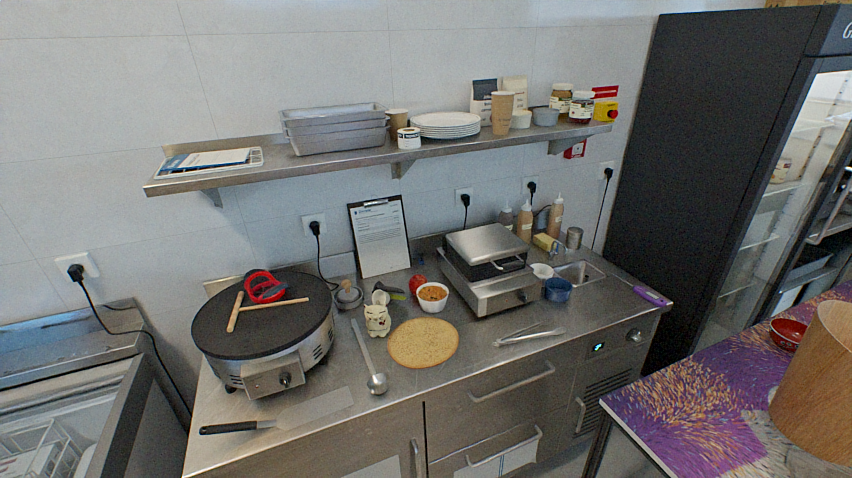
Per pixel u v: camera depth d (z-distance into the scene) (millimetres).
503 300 1311
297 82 1226
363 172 1450
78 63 1008
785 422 1057
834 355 907
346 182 1442
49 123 1039
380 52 1282
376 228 1540
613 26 1583
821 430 976
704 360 1312
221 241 1362
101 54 1017
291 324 1080
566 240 1741
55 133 1054
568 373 1366
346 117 1129
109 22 995
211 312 1135
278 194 1364
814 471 971
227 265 1410
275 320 1097
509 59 1471
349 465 1117
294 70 1208
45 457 1169
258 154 1140
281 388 1036
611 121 1742
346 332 1284
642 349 1513
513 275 1354
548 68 1554
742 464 999
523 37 1453
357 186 1466
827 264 2254
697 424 1102
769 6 1788
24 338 1237
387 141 1278
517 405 1330
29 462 1067
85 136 1082
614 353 1443
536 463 1602
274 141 1274
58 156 1079
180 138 1172
